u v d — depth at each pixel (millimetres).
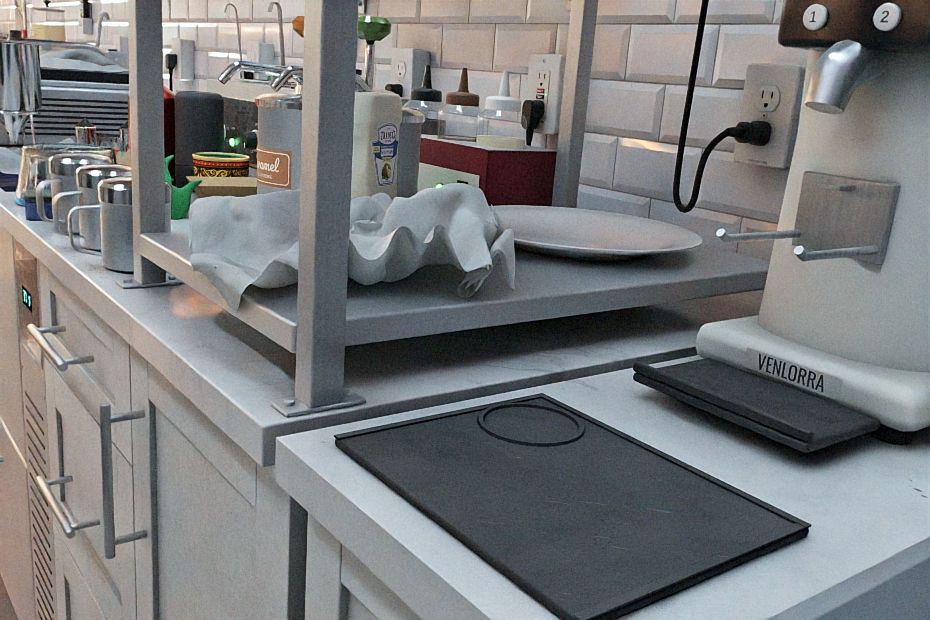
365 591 515
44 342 1005
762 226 1099
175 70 2589
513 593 400
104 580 1041
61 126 1827
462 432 560
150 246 822
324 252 562
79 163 1059
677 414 637
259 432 565
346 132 550
